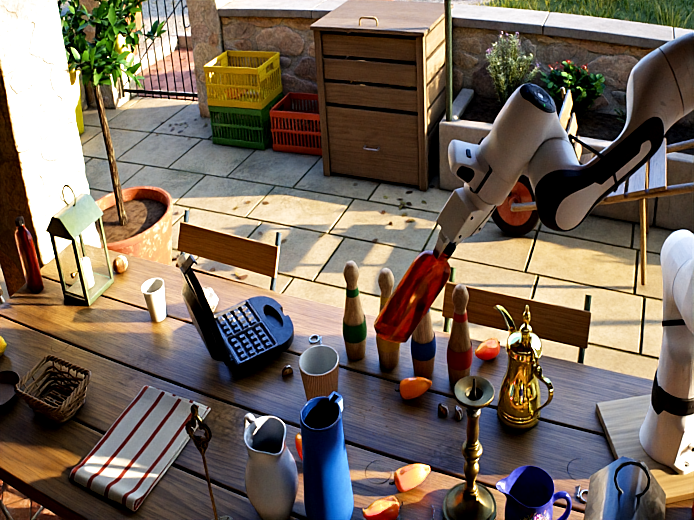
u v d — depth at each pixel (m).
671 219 3.746
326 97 4.402
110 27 2.784
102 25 2.867
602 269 3.531
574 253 3.670
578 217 1.145
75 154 2.756
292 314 2.007
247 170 4.800
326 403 1.338
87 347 1.949
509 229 3.830
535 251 3.715
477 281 3.538
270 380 1.788
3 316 2.112
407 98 4.160
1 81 2.365
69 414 1.692
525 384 1.543
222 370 1.832
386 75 4.161
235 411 1.705
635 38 3.992
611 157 1.112
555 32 4.206
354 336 1.785
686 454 1.407
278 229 4.114
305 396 1.731
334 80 4.547
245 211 4.330
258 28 5.173
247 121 5.010
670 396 1.372
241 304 1.986
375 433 1.614
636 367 2.921
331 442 1.284
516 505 1.264
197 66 5.534
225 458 1.582
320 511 1.338
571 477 1.452
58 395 1.750
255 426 1.402
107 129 3.158
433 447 1.564
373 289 3.556
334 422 1.279
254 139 5.181
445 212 1.255
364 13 4.356
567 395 1.652
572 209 1.132
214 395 1.757
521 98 1.142
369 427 1.631
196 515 1.453
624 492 1.072
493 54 4.137
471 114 4.360
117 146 5.395
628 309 3.247
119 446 1.619
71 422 1.701
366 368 1.798
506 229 3.838
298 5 5.033
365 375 1.777
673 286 1.314
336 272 3.705
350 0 4.671
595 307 3.284
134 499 1.466
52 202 2.667
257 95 5.072
